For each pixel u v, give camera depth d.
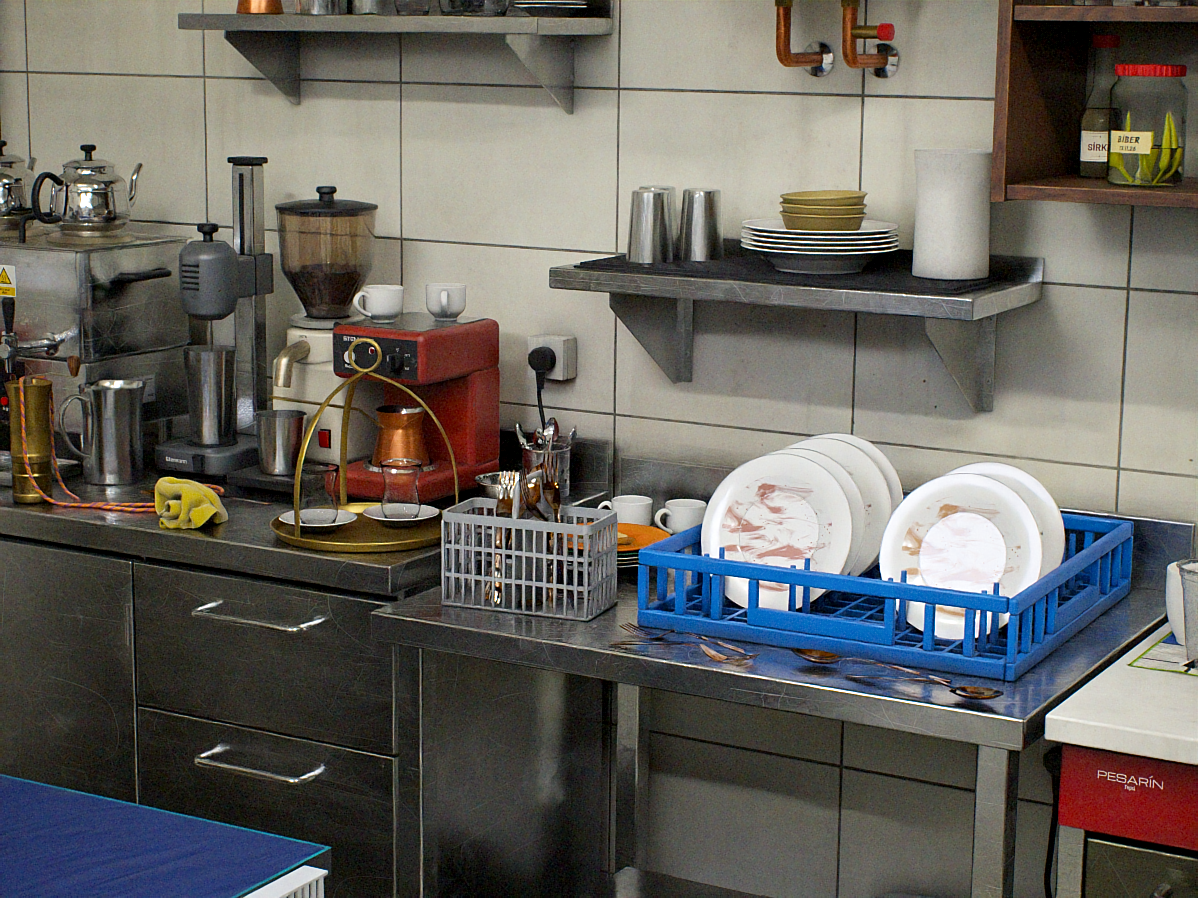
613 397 3.551
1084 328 3.158
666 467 3.478
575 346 3.564
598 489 3.547
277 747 3.204
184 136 3.893
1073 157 3.083
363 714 3.119
